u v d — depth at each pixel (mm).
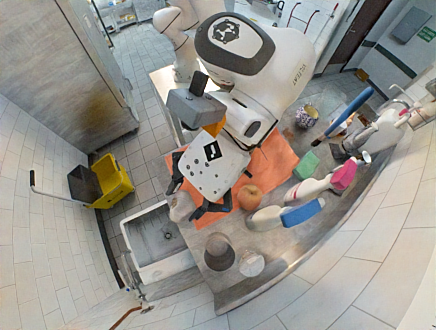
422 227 117
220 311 262
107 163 1209
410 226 139
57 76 634
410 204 173
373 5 973
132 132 1661
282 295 237
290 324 151
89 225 1023
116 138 1632
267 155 531
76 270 650
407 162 291
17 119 557
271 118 180
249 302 271
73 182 913
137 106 1833
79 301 528
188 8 376
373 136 445
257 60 145
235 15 126
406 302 68
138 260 912
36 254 446
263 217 324
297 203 388
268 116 177
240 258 323
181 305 388
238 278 375
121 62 2398
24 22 307
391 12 1094
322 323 120
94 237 1010
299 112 545
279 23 1874
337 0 936
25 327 227
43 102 687
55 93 709
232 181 223
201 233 430
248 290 296
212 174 227
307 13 1362
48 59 517
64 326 349
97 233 1076
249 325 193
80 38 553
